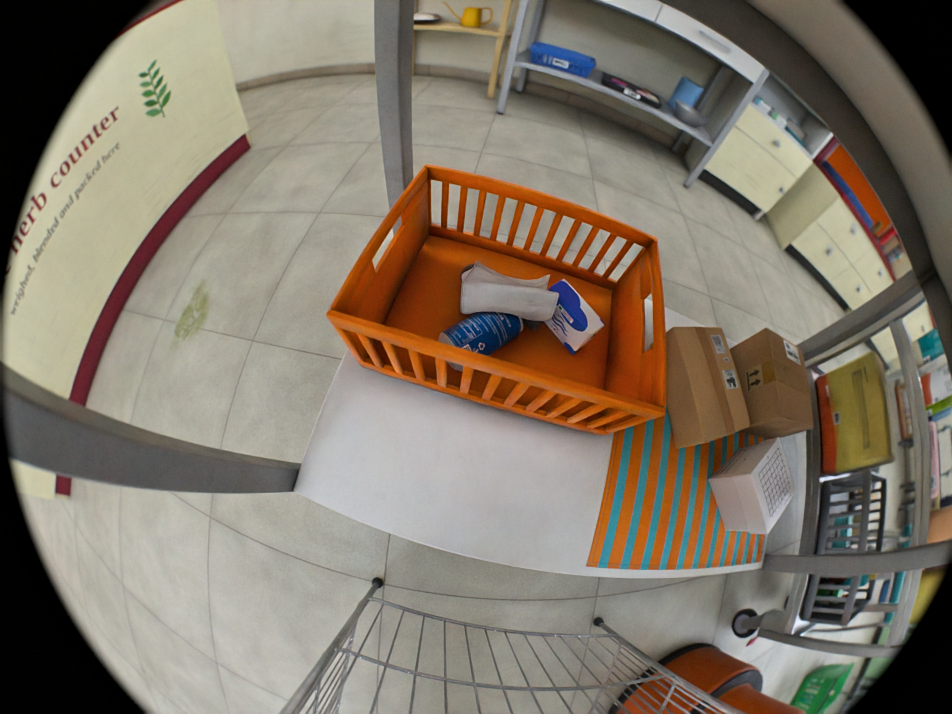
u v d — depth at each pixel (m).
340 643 0.219
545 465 0.436
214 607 0.321
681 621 0.480
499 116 1.144
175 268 0.611
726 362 0.472
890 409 0.293
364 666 0.366
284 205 0.761
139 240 0.502
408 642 0.412
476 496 0.404
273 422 0.535
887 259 0.754
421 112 1.081
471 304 0.429
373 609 0.431
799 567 0.302
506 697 0.191
